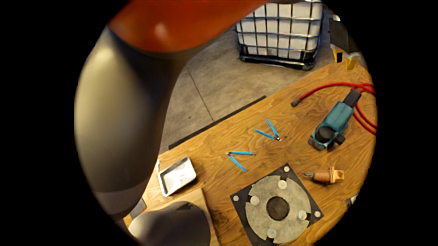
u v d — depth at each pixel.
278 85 1.860
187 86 2.370
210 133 0.676
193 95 2.195
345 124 0.440
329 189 0.421
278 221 0.335
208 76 2.375
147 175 0.132
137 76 0.128
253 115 0.671
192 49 0.112
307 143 0.531
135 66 0.128
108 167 0.090
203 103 2.036
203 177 0.564
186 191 0.547
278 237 0.313
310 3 1.175
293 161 0.509
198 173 0.579
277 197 0.362
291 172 0.479
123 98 0.111
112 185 0.094
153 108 0.135
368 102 0.540
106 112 0.095
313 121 0.574
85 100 0.088
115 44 0.115
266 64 2.152
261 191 0.389
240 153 0.573
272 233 0.310
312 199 0.413
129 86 0.119
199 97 2.132
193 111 1.996
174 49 0.100
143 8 0.054
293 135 0.565
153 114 0.135
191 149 0.653
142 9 0.055
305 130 0.562
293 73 1.916
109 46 0.114
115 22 0.065
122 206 0.111
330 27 0.321
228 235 0.426
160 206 0.521
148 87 0.134
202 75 2.437
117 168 0.096
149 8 0.054
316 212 0.382
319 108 0.599
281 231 0.320
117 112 0.102
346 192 0.396
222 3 0.065
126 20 0.062
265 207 0.363
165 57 0.125
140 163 0.117
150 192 0.580
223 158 0.588
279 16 1.483
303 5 1.244
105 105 0.097
